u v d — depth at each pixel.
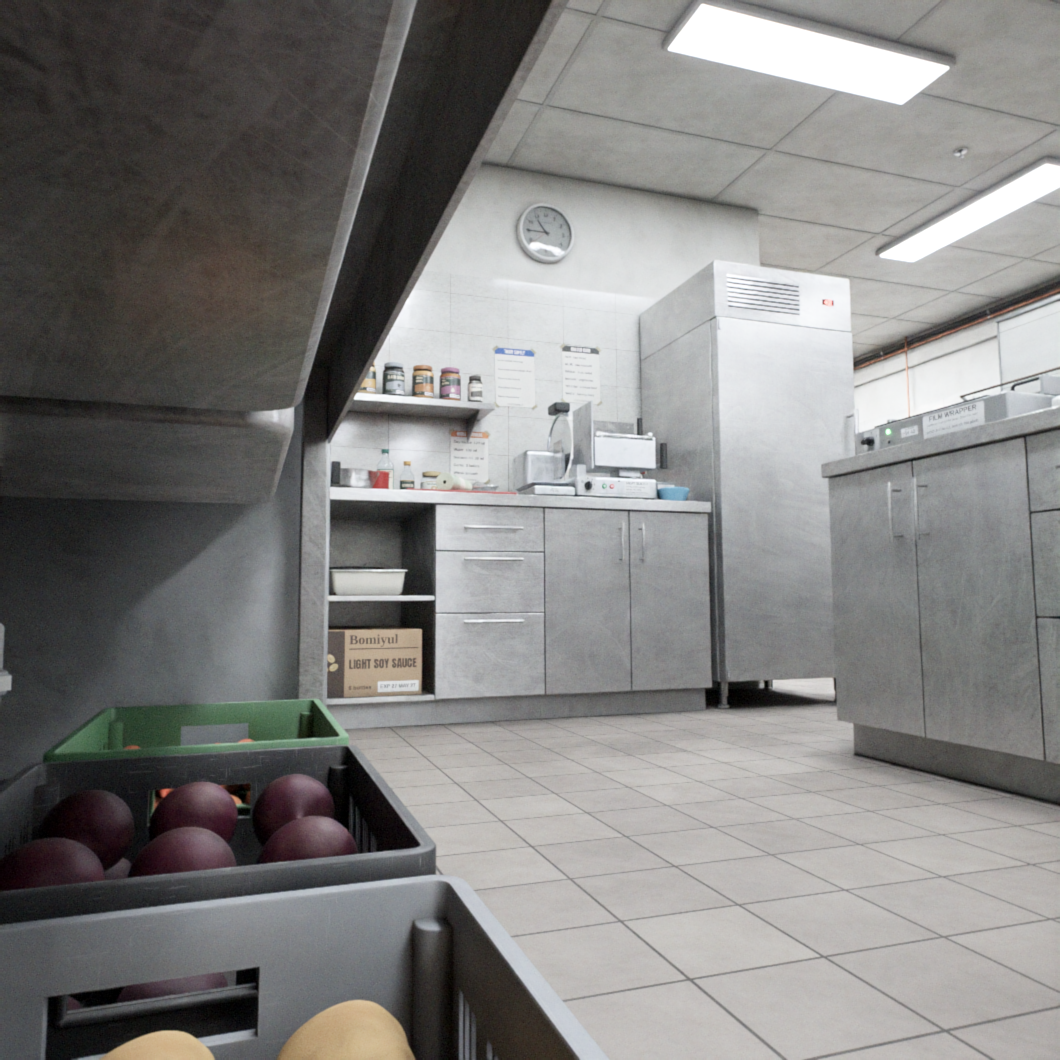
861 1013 0.948
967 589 2.108
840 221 4.921
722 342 3.703
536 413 4.215
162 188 0.244
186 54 0.185
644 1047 0.877
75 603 1.330
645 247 4.505
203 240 0.279
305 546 1.356
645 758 2.494
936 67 3.452
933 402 6.816
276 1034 0.396
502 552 3.308
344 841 0.570
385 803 0.607
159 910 0.387
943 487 2.188
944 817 1.803
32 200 0.251
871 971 1.055
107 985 0.375
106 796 0.664
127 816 0.667
